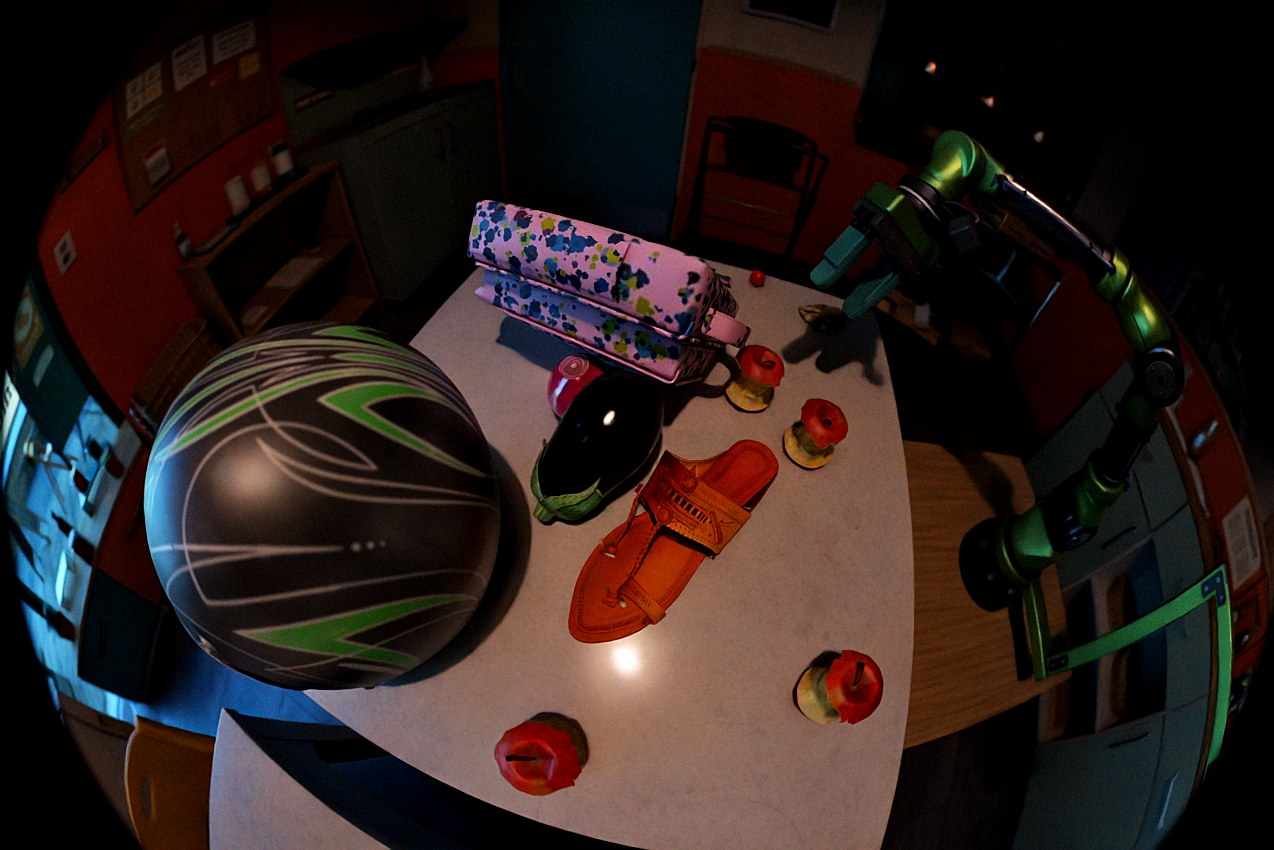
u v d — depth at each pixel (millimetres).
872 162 1465
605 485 351
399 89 1289
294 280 1082
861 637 337
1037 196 212
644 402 347
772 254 2059
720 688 309
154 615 593
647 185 1867
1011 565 460
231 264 891
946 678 452
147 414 536
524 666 305
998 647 474
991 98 926
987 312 1820
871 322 629
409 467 179
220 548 105
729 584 364
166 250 536
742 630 339
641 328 350
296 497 131
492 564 273
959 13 1622
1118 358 939
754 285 643
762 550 385
